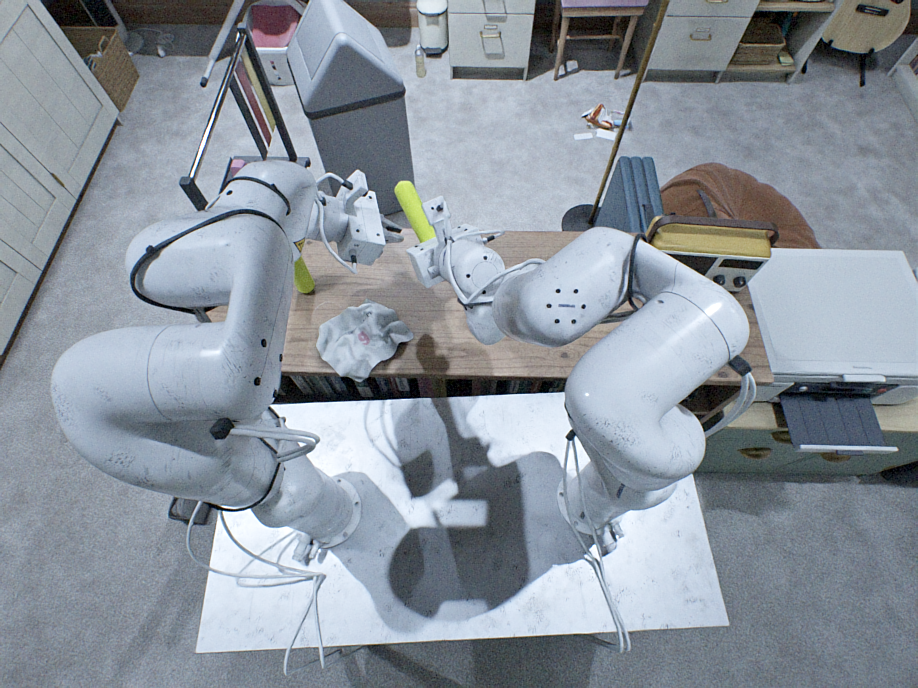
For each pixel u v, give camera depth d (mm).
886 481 1816
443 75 2826
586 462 962
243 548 790
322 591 863
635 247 468
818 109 2698
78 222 2355
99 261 2254
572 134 2614
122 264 2247
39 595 1652
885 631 1604
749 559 1699
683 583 868
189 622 1617
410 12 2948
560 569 878
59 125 2223
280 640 830
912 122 2653
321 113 1788
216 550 892
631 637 1597
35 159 2096
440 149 2566
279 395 1253
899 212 2378
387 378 1140
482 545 895
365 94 1792
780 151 2558
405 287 1106
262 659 1571
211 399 394
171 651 1581
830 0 2448
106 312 2135
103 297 2169
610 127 2595
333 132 1879
